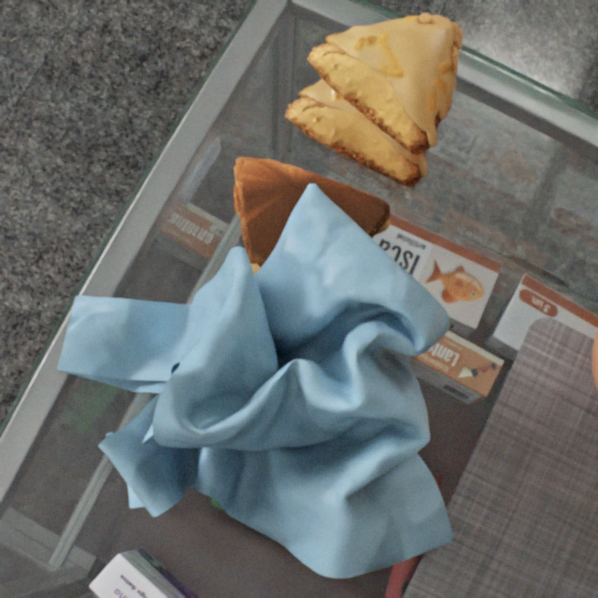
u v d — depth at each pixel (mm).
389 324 481
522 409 534
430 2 1638
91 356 526
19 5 1614
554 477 524
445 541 509
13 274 1481
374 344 480
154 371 527
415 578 507
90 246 1498
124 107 1564
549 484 523
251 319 476
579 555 512
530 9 1644
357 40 525
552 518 518
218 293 510
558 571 510
